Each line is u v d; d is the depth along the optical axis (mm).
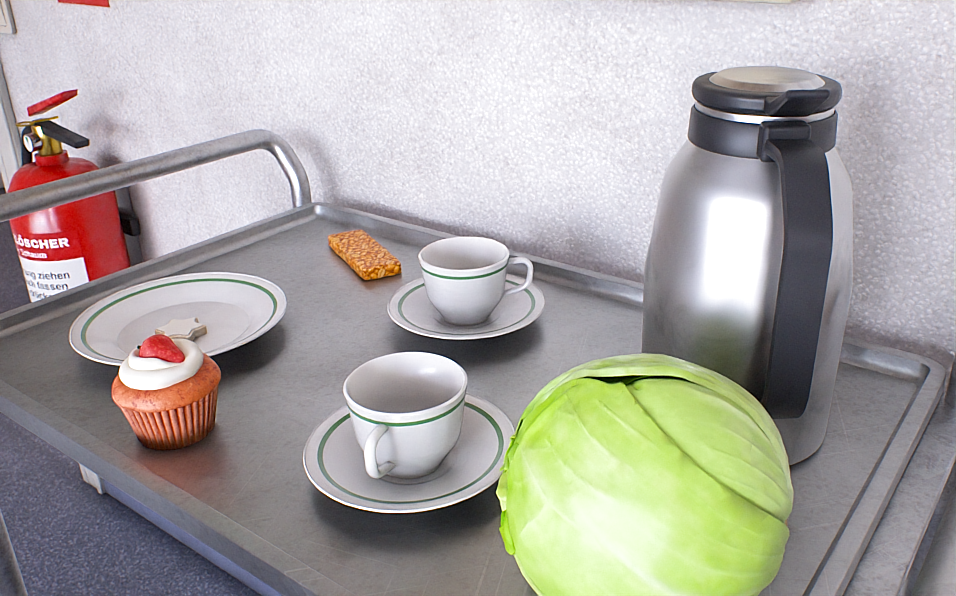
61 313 833
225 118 1218
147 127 1347
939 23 645
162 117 1312
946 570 350
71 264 1345
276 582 494
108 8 1299
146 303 829
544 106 885
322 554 520
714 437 403
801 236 458
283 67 1106
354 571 507
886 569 511
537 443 425
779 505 417
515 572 503
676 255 553
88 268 1361
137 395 598
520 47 878
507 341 765
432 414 541
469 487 549
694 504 387
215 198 1302
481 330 758
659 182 835
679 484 388
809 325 479
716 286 536
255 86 1153
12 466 2051
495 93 917
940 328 722
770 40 725
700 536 386
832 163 529
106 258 1380
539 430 432
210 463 607
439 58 946
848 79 698
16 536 1822
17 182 1314
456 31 920
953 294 706
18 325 805
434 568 508
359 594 490
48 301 824
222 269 929
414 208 1051
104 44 1339
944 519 387
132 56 1304
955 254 695
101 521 1861
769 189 513
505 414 657
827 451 606
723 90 517
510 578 499
